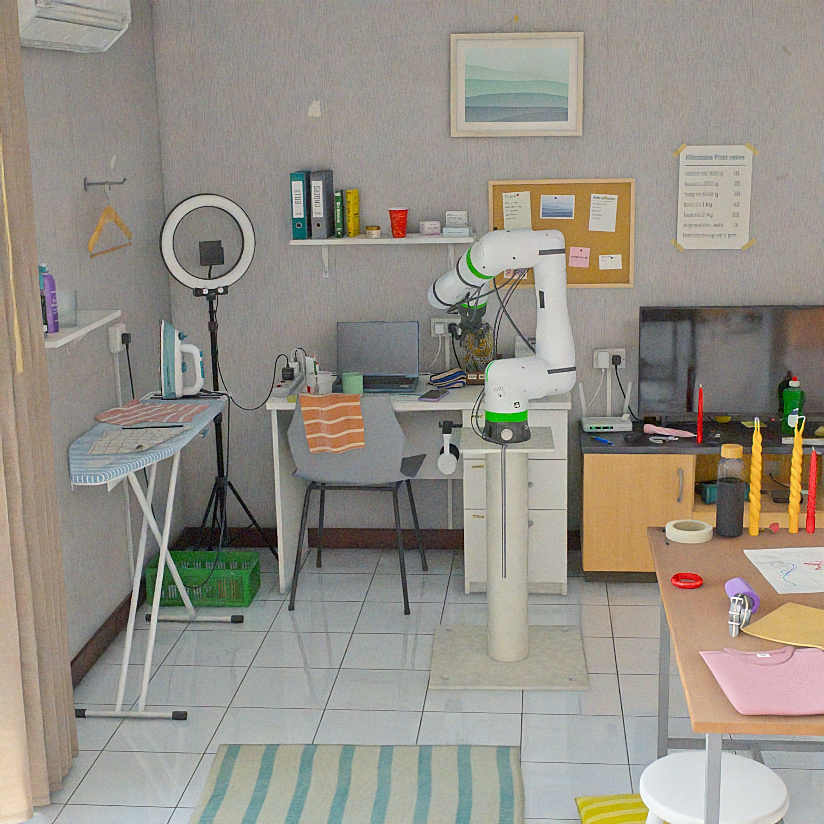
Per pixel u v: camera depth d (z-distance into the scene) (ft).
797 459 10.630
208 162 17.125
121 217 15.557
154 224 16.870
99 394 14.789
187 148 17.110
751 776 8.821
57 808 11.501
